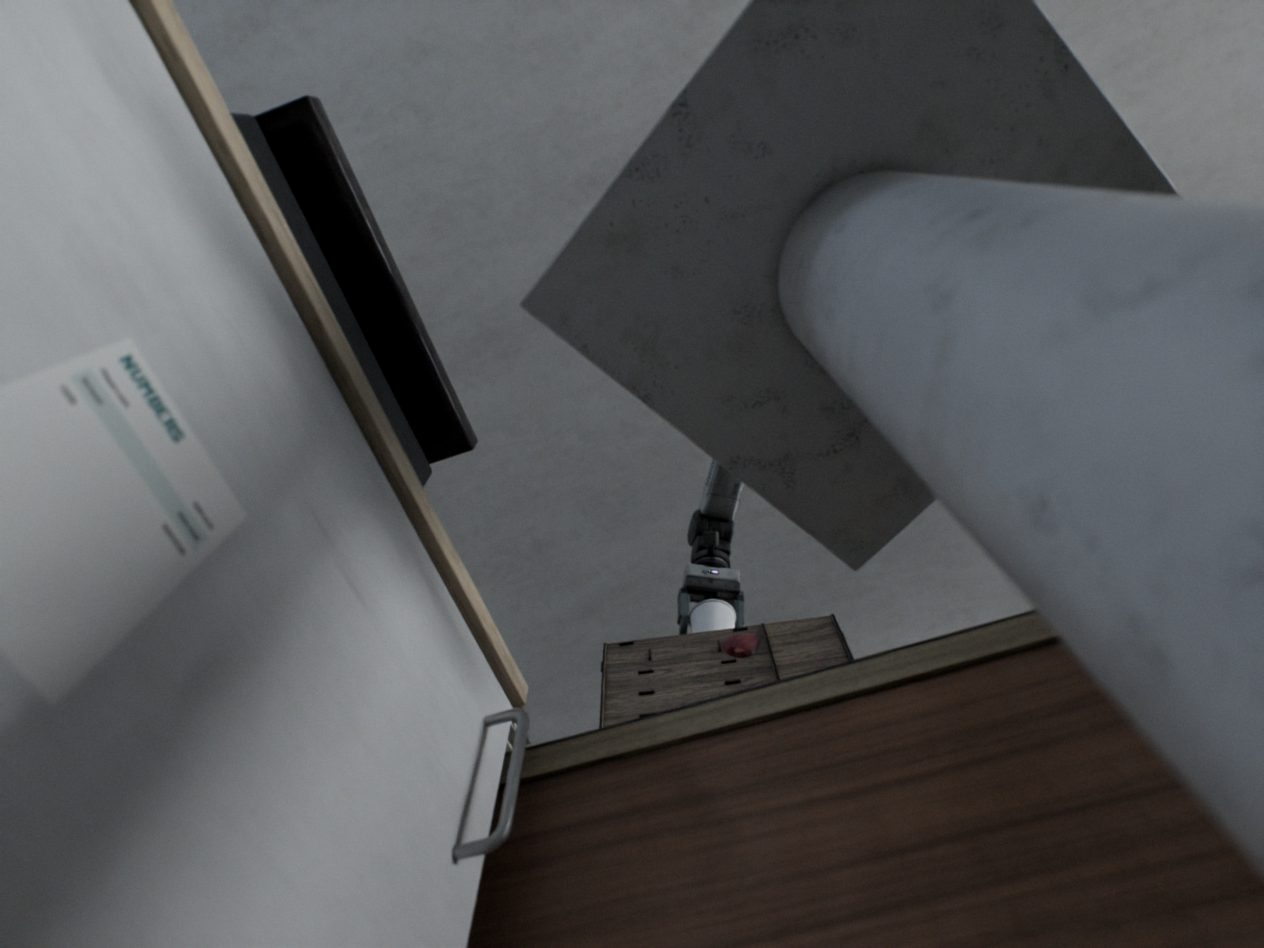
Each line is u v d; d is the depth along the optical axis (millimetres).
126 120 382
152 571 312
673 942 487
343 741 408
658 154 474
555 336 3811
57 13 355
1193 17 3235
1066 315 194
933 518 4397
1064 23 3230
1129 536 151
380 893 399
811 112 466
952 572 4584
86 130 351
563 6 3140
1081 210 234
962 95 464
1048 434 184
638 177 480
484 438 4060
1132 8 3211
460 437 904
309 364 494
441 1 3115
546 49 3212
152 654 300
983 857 470
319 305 510
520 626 4659
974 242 264
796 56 451
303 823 357
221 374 398
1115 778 488
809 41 447
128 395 328
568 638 4715
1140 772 486
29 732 242
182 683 310
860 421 566
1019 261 230
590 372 3907
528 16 3152
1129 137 478
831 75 456
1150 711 153
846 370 362
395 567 530
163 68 427
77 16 368
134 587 300
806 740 603
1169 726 147
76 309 313
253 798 330
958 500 245
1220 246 170
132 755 277
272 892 324
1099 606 163
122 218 357
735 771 599
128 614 293
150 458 330
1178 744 146
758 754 607
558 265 505
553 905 541
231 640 346
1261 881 408
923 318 268
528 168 3435
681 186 484
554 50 3215
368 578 488
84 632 272
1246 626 122
